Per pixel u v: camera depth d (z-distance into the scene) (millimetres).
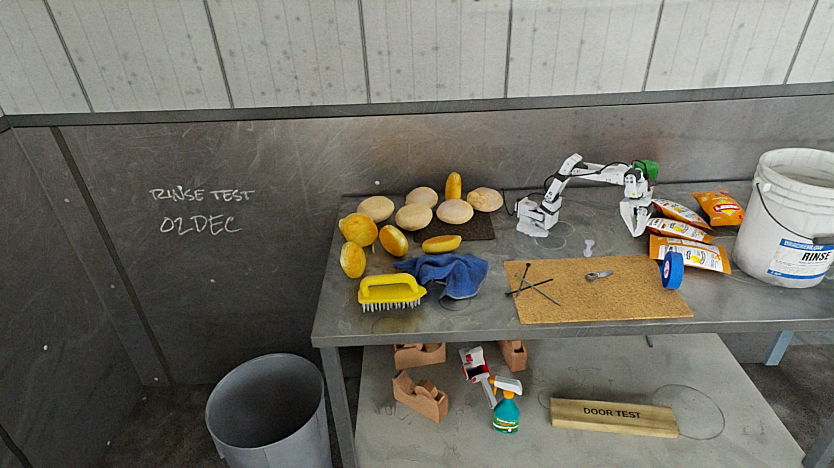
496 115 1547
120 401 2012
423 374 1830
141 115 1523
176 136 1564
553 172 1659
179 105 1510
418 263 1257
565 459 1541
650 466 1516
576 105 1533
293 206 1709
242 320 1990
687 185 1664
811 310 1162
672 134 1595
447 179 1604
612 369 1823
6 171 1514
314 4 1365
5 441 1339
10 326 1506
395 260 1372
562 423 1617
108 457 1919
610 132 1586
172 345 2056
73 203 1686
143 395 2152
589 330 1146
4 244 1496
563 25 1408
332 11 1375
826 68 1495
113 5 1360
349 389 2135
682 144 1615
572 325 1143
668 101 1534
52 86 1475
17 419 1522
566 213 1545
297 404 1754
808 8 1404
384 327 1157
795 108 1559
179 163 1614
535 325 1146
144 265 1832
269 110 1522
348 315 1195
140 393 2150
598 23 1408
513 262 1339
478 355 1733
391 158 1619
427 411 1657
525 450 1569
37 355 1603
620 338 1948
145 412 2080
